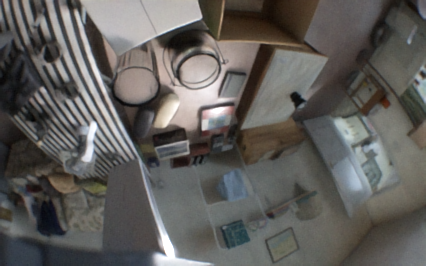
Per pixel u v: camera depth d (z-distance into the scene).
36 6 0.114
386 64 1.509
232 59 0.481
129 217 0.064
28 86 0.201
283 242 1.797
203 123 0.698
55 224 1.108
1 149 0.829
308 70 0.617
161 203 1.924
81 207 1.286
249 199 2.115
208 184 2.162
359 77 2.108
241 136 2.274
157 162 0.833
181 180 2.138
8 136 0.890
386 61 1.491
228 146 2.118
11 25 0.095
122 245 0.054
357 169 2.404
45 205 1.105
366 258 1.206
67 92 0.309
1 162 0.794
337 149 2.631
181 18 0.176
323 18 1.103
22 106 0.237
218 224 1.880
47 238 1.189
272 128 2.255
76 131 0.407
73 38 0.219
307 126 2.831
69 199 1.212
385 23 1.047
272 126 2.276
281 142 2.140
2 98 0.165
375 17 1.057
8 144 0.953
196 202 2.004
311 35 1.270
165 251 0.053
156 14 0.160
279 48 0.488
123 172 0.083
